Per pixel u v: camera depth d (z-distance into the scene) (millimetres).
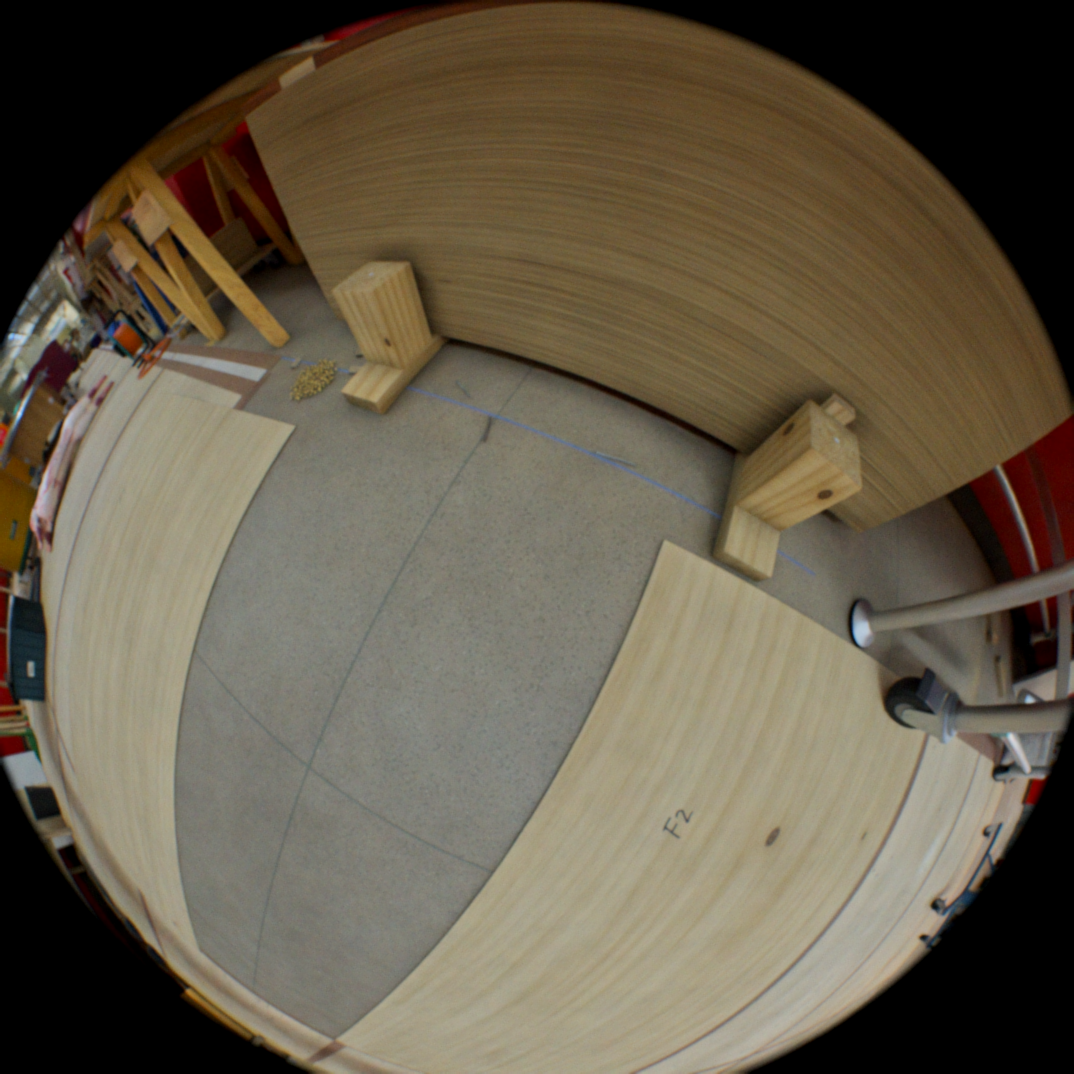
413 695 380
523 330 420
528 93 83
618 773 350
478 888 303
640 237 220
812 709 360
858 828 277
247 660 382
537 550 429
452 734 368
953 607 191
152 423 531
